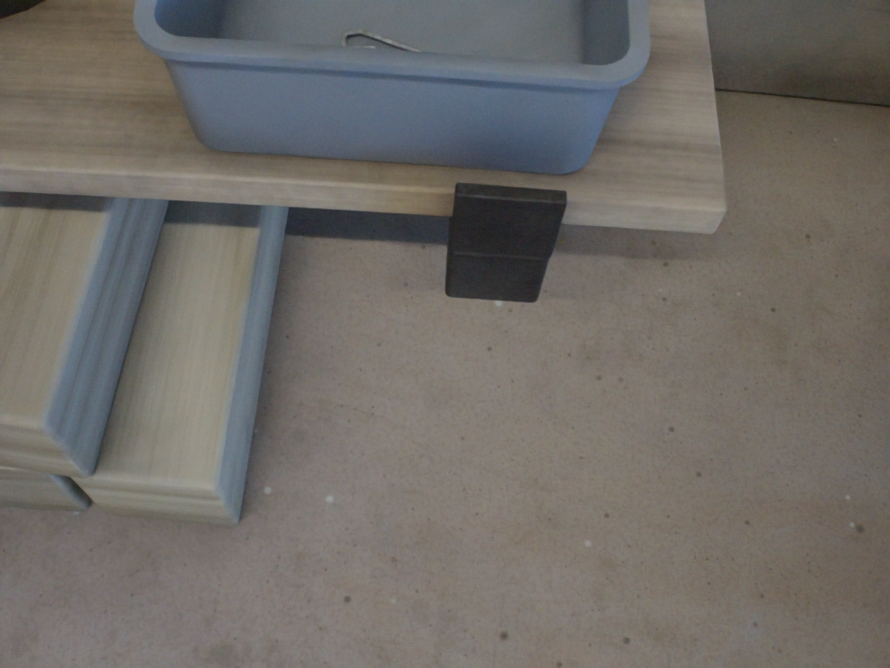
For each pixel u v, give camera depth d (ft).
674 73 1.338
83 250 1.690
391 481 2.153
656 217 1.269
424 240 2.414
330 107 1.130
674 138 1.291
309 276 2.356
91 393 1.750
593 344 2.319
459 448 2.193
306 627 2.011
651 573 2.095
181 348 1.941
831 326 2.372
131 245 1.865
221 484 1.861
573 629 2.037
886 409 2.286
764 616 2.066
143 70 1.295
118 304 1.836
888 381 2.317
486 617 2.039
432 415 2.223
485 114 1.127
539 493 2.159
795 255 2.453
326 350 2.277
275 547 2.078
